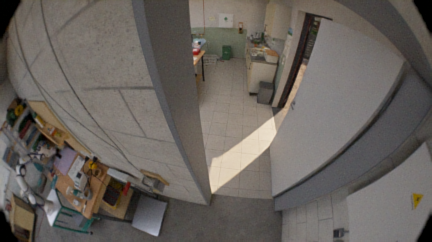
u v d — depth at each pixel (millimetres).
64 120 499
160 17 167
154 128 355
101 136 499
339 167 634
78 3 91
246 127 2508
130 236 1198
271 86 2655
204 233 1351
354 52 462
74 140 692
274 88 2762
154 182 721
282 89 2525
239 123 2574
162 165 588
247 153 2144
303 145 1110
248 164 2014
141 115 319
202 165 758
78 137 651
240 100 3037
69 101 332
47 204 507
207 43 4333
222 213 1534
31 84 280
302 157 1092
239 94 3190
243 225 1417
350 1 102
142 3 118
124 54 190
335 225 556
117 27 149
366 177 448
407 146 186
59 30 120
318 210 822
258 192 1714
